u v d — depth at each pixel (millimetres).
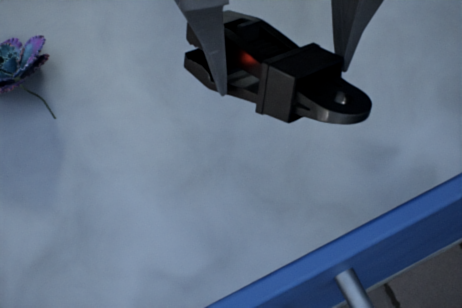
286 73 539
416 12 818
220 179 778
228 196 775
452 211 583
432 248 722
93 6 814
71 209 769
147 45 806
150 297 753
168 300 753
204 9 480
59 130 786
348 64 569
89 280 755
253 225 769
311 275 538
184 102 794
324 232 769
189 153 783
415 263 759
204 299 753
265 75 548
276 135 788
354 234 544
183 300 753
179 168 780
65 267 758
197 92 796
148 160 781
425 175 782
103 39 806
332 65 570
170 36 808
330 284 609
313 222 771
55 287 754
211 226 768
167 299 753
